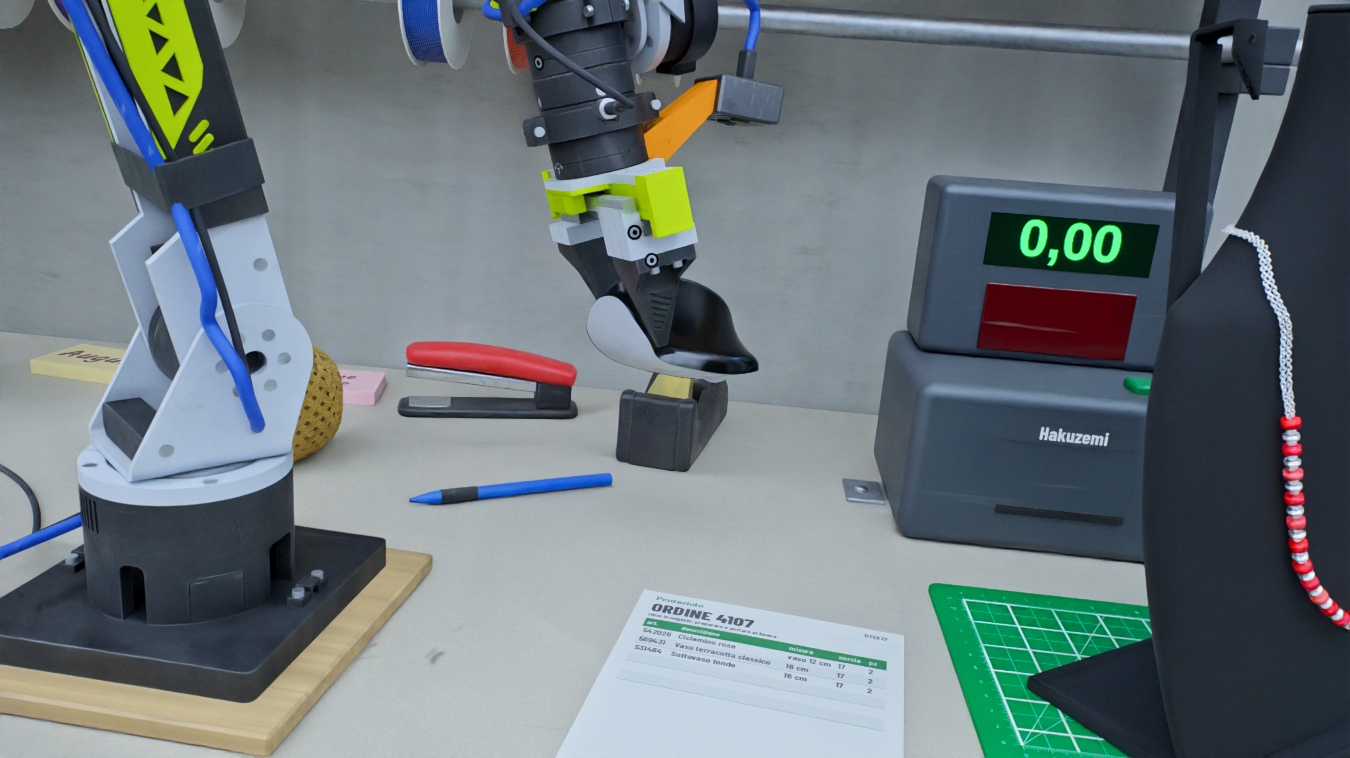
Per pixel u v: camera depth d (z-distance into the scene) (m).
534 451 0.813
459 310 0.980
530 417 0.883
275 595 0.525
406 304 0.983
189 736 0.450
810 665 0.547
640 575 0.629
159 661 0.466
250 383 0.474
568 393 0.888
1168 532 0.421
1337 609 0.454
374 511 0.688
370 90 0.931
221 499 0.485
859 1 0.877
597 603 0.593
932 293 0.737
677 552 0.663
